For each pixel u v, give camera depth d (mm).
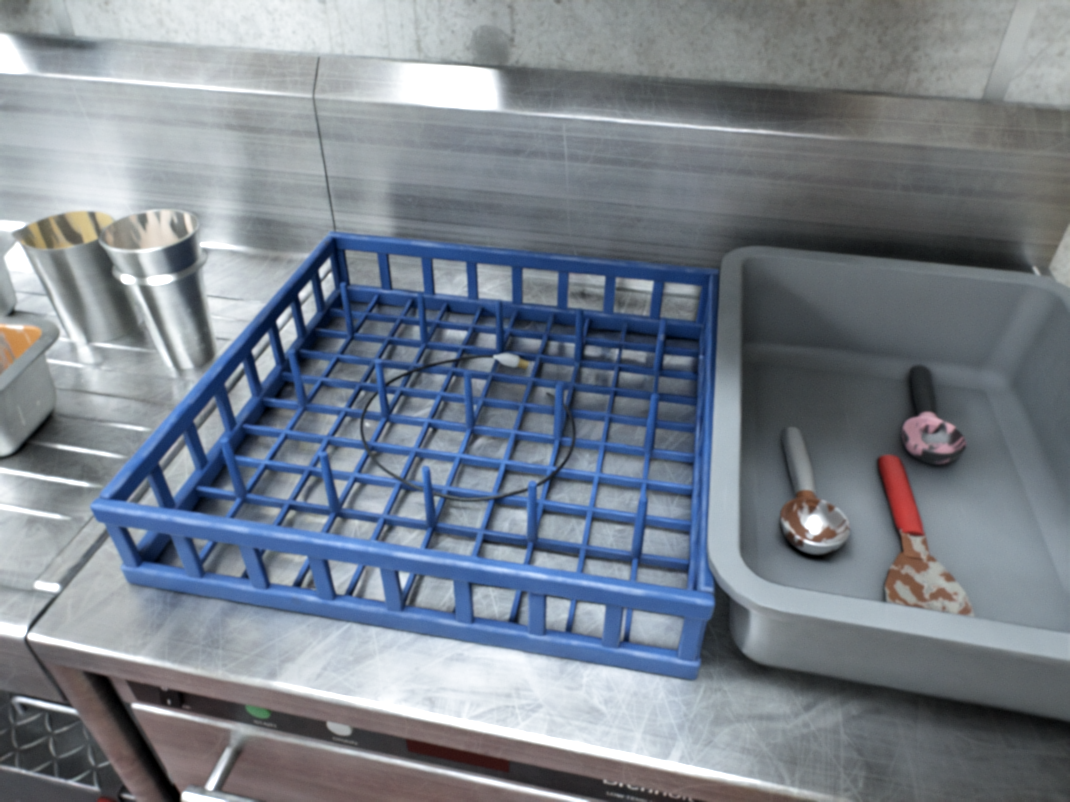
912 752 579
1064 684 549
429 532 720
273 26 1037
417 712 601
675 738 586
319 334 983
